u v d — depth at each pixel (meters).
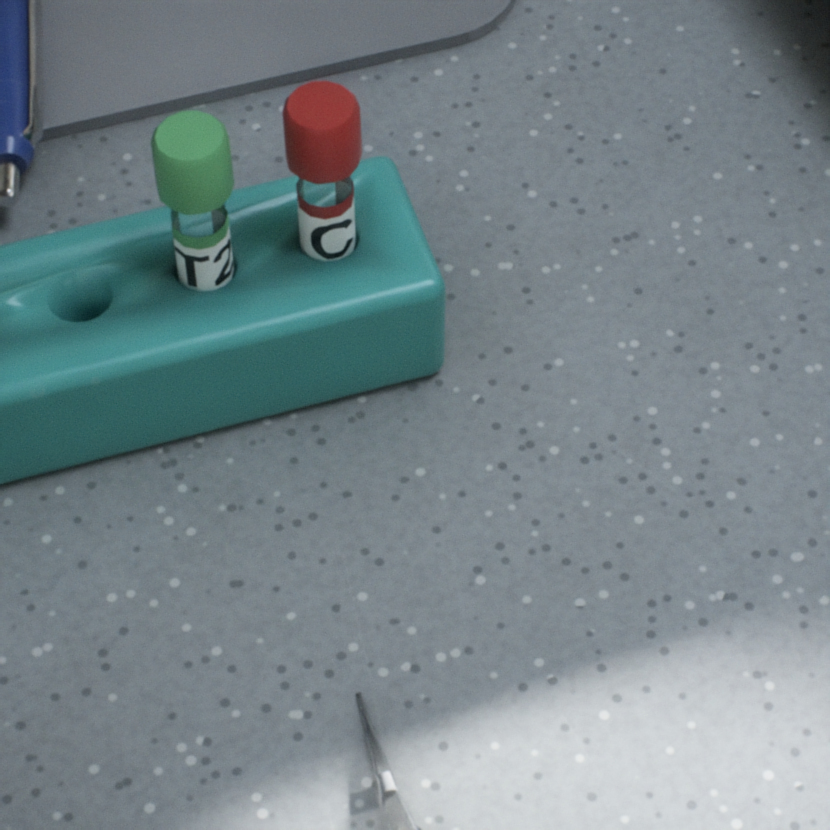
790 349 0.404
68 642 0.368
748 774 0.354
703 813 0.350
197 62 0.443
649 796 0.352
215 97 0.440
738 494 0.386
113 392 0.374
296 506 0.384
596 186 0.428
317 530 0.381
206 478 0.388
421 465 0.389
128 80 0.440
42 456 0.382
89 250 0.385
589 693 0.363
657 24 0.454
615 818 0.350
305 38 0.447
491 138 0.435
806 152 0.433
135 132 0.436
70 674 0.365
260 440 0.393
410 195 0.426
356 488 0.387
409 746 0.357
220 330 0.374
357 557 0.378
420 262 0.383
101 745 0.357
